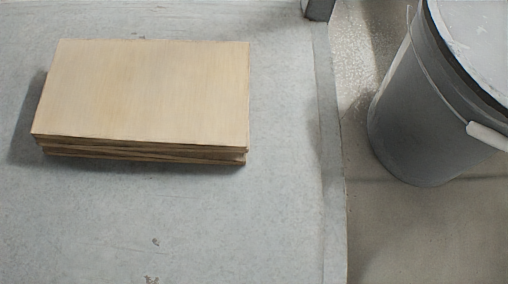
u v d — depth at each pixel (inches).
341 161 20.99
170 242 19.06
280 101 22.85
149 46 22.28
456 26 16.84
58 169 21.21
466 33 16.62
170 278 18.14
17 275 18.11
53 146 20.50
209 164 21.10
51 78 21.48
